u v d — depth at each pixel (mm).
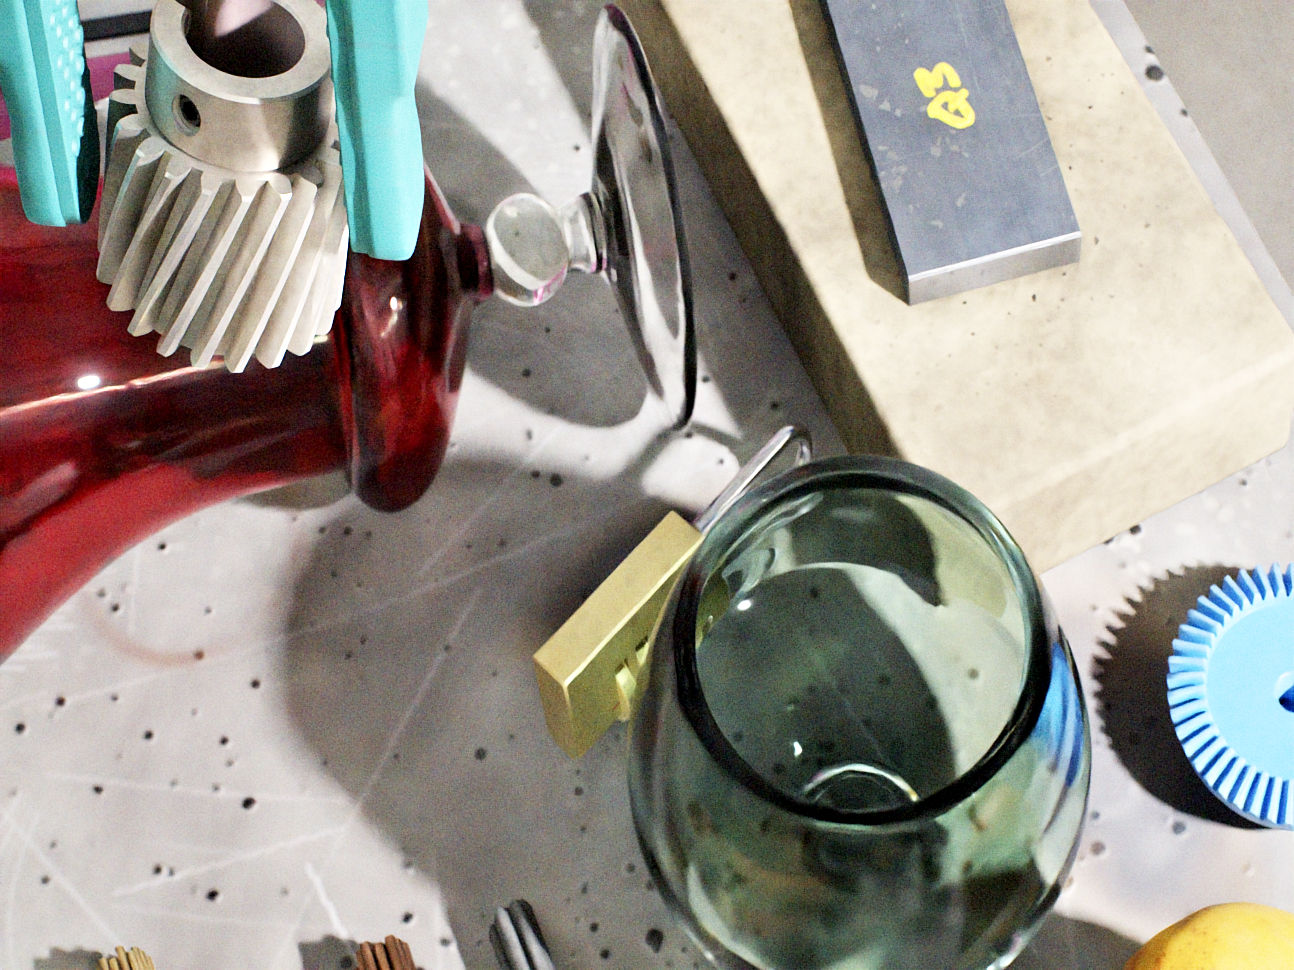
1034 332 916
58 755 909
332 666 919
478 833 891
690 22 978
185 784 903
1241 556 923
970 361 912
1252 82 2067
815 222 939
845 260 932
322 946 876
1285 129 2048
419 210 602
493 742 905
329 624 926
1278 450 940
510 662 917
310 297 612
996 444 898
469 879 884
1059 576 923
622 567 893
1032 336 916
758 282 978
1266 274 971
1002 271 922
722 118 961
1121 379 907
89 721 914
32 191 599
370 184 586
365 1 558
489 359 969
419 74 1024
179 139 591
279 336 609
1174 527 929
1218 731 873
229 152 589
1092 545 924
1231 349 910
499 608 926
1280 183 2027
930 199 929
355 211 592
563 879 883
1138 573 922
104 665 923
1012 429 901
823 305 925
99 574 938
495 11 1035
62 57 582
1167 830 882
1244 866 876
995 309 921
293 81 590
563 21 1032
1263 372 908
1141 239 930
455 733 907
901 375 911
